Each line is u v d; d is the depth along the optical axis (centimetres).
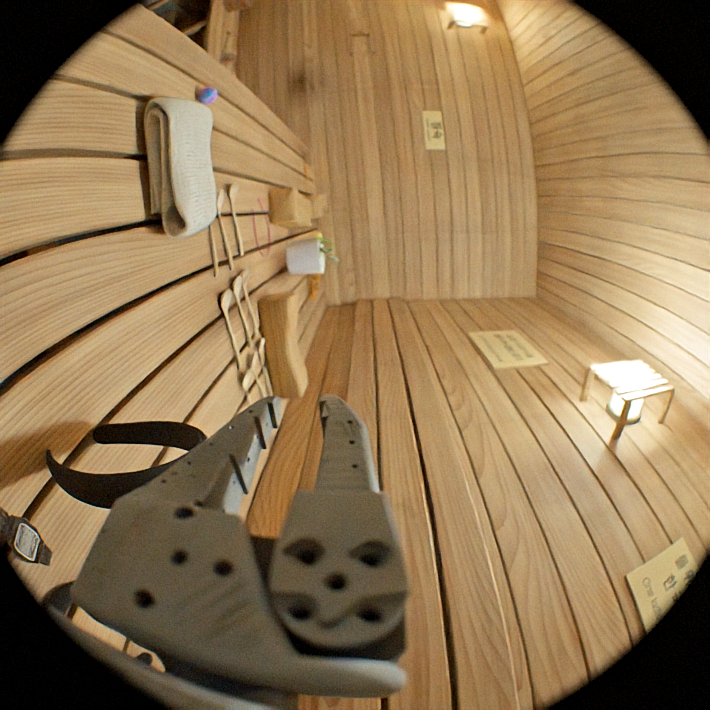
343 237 186.9
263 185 83.0
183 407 42.8
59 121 14.1
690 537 28.4
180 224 37.3
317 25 128.0
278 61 140.2
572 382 96.1
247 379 67.7
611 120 78.3
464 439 79.1
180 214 34.9
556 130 125.8
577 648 22.6
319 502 5.4
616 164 87.9
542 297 186.6
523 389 97.0
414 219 181.4
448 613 35.8
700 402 58.8
